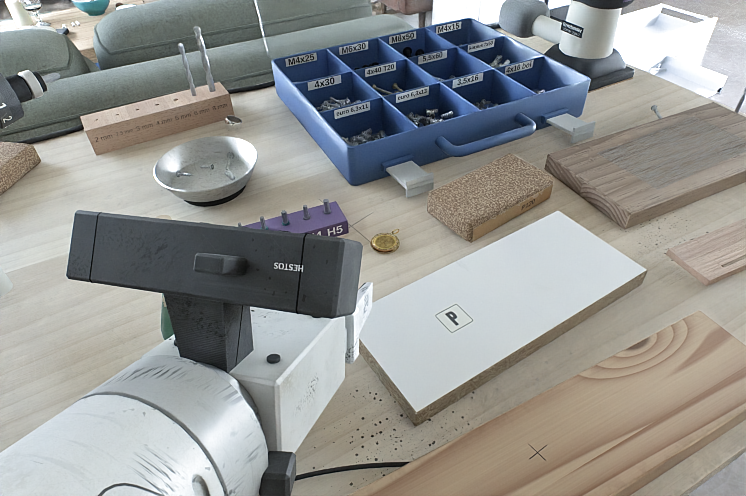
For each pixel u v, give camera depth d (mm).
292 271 193
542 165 587
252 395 217
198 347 217
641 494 316
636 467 300
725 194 537
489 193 505
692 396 333
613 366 352
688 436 313
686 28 2666
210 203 543
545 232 473
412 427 353
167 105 650
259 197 556
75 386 385
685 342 365
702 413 324
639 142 580
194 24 860
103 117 631
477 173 531
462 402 366
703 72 2433
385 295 444
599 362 356
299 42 858
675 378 344
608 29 696
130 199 560
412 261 475
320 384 260
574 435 316
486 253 454
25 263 488
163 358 200
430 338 386
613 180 527
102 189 575
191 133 664
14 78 364
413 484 297
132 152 633
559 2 2671
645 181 524
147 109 643
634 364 353
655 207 499
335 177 580
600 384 342
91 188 577
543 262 444
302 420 242
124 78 764
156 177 530
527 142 625
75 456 148
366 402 368
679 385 340
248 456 189
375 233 506
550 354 394
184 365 196
